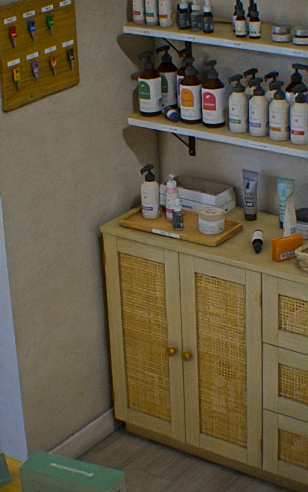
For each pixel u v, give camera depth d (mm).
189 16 3649
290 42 3469
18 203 3630
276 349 3656
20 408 3855
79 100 3759
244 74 3654
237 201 4030
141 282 3907
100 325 4096
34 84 3551
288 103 3630
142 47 3961
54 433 4012
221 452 3949
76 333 3997
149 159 4124
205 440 3974
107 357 4167
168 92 3895
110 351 4174
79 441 4112
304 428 3699
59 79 3636
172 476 3998
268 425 3784
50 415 3974
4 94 3460
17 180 3604
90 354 4084
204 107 3711
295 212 3752
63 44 3616
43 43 3543
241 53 3812
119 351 4068
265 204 3965
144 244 3829
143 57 3784
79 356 4036
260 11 3714
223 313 3744
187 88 3722
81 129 3797
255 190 3855
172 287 3822
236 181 4003
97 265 4012
